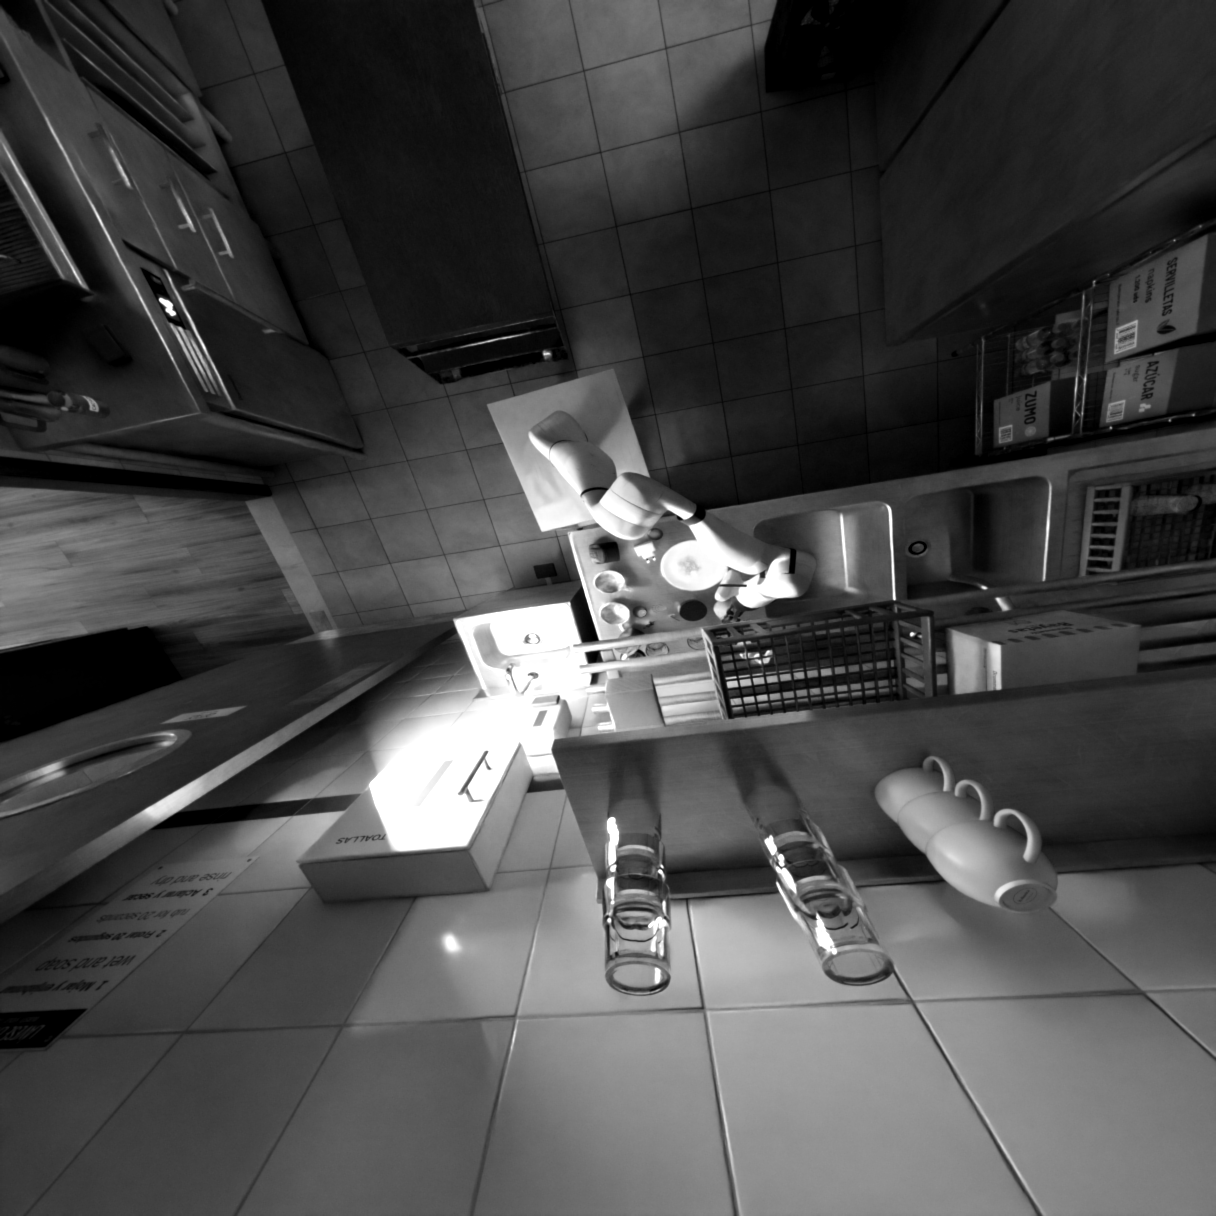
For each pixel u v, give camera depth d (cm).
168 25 142.8
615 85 155.3
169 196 127.2
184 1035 48.7
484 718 125.1
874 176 160.2
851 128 156.0
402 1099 39.8
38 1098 44.7
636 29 150.0
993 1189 29.6
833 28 135.6
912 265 147.1
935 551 146.2
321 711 103.1
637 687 70.6
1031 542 124.1
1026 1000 39.6
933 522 143.0
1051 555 120.9
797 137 157.6
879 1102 34.6
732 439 193.5
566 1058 40.9
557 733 96.3
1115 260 124.1
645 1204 31.4
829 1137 33.2
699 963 47.6
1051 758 49.6
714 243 169.5
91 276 109.3
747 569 67.1
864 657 80.0
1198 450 110.3
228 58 158.0
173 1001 53.0
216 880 73.3
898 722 49.0
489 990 48.3
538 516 122.4
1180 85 77.6
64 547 227.8
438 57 123.3
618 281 175.4
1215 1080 32.9
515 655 156.1
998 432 171.0
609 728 88.2
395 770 83.4
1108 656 65.3
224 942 60.6
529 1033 43.4
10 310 106.9
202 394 123.2
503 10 150.1
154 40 135.6
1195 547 117.6
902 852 55.4
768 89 152.5
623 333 181.5
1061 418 150.1
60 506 220.2
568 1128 36.0
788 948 47.6
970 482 115.5
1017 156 106.7
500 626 152.9
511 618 137.7
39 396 116.8
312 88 127.0
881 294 172.4
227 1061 45.3
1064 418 150.0
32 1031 51.7
